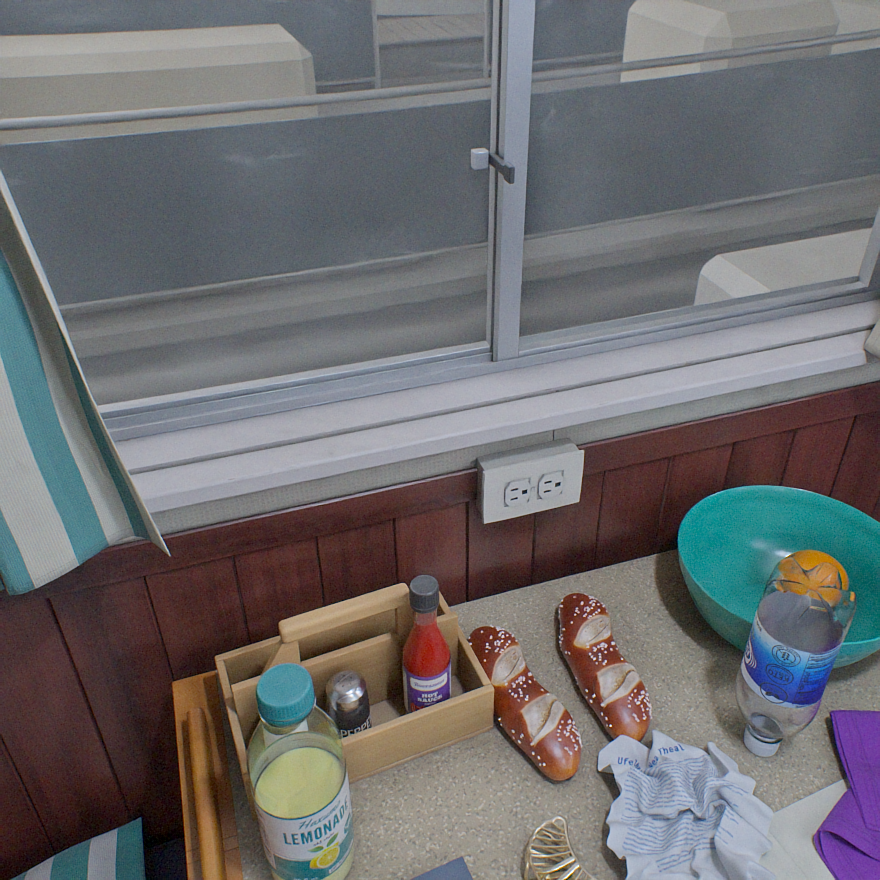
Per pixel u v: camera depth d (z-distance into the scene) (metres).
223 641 0.943
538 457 0.914
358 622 0.915
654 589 1.024
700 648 0.953
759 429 1.031
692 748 0.822
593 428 0.950
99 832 1.047
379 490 0.891
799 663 0.738
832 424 1.078
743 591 1.015
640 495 1.037
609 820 0.773
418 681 0.814
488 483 0.900
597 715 0.870
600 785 0.820
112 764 0.992
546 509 0.951
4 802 0.967
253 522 0.859
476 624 0.980
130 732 0.973
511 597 1.013
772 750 0.839
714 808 0.793
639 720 0.842
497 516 0.931
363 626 0.922
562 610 0.956
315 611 0.790
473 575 1.019
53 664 0.884
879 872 0.754
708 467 1.049
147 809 1.054
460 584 1.020
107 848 0.967
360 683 0.800
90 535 0.695
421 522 0.943
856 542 0.993
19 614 0.836
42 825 1.012
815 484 1.135
